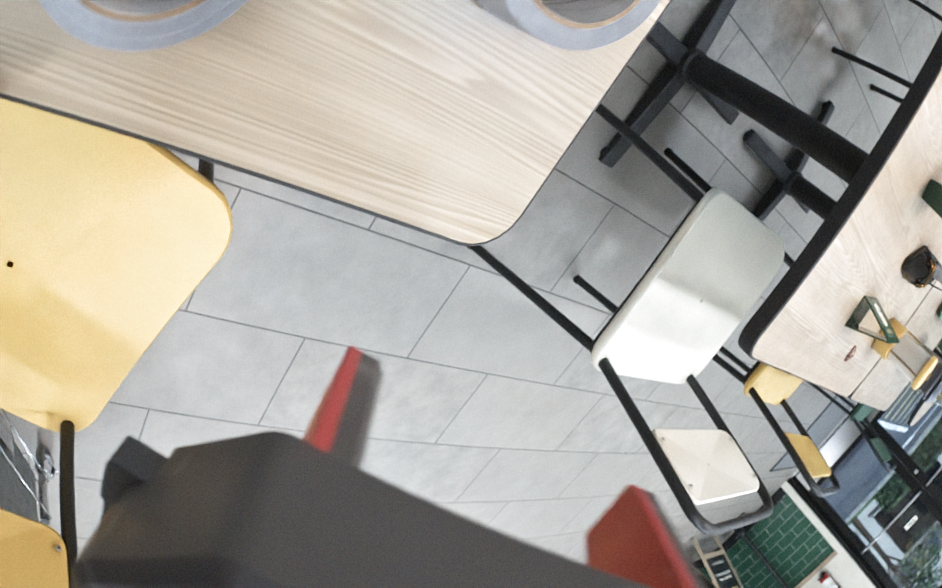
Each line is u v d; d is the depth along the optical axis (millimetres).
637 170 1569
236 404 1408
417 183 359
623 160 1522
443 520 70
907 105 630
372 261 1350
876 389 1436
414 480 1981
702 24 1305
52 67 211
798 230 2221
